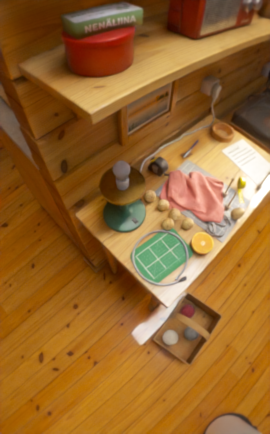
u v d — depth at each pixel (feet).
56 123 1.770
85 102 1.005
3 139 3.299
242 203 2.856
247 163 3.176
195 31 1.307
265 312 4.500
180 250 2.568
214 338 4.287
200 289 4.734
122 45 1.002
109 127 2.276
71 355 4.079
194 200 2.757
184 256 2.538
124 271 4.881
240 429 2.846
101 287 4.715
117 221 2.637
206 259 2.533
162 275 2.439
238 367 4.007
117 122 2.310
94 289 4.691
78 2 1.169
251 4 1.356
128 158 2.931
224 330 4.349
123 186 2.195
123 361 4.070
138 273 2.431
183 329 4.354
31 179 3.536
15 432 3.299
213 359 4.093
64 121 1.816
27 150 2.470
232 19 1.422
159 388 3.847
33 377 3.833
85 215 2.744
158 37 1.368
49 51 1.269
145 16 1.580
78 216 2.736
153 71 1.142
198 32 1.312
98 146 2.356
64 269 4.858
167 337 4.077
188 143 3.309
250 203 2.876
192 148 3.266
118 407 3.667
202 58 1.248
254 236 5.302
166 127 3.079
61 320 4.378
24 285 4.660
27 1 0.971
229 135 3.367
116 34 0.968
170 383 3.891
